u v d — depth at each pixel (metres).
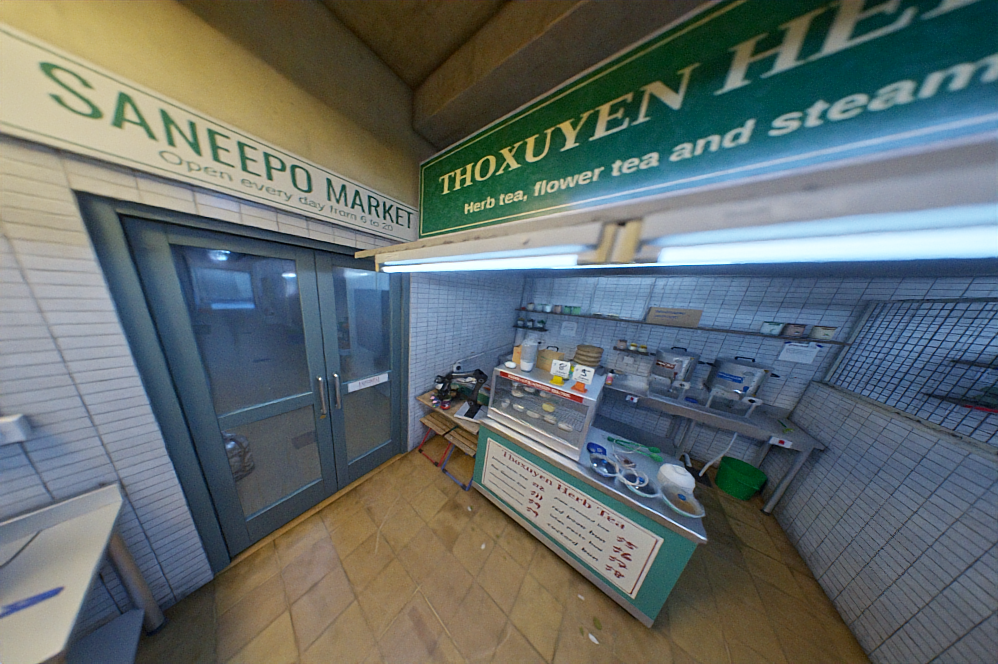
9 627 0.440
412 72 1.031
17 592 0.488
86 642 0.688
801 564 1.174
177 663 0.748
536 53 0.768
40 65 0.477
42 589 0.495
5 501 0.571
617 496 0.838
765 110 0.479
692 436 1.927
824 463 1.241
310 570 1.015
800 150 0.459
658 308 1.799
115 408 0.666
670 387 1.895
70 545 0.577
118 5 0.532
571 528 1.007
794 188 0.260
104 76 0.530
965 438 0.822
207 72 0.649
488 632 0.864
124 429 0.688
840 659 0.855
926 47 0.369
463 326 1.971
